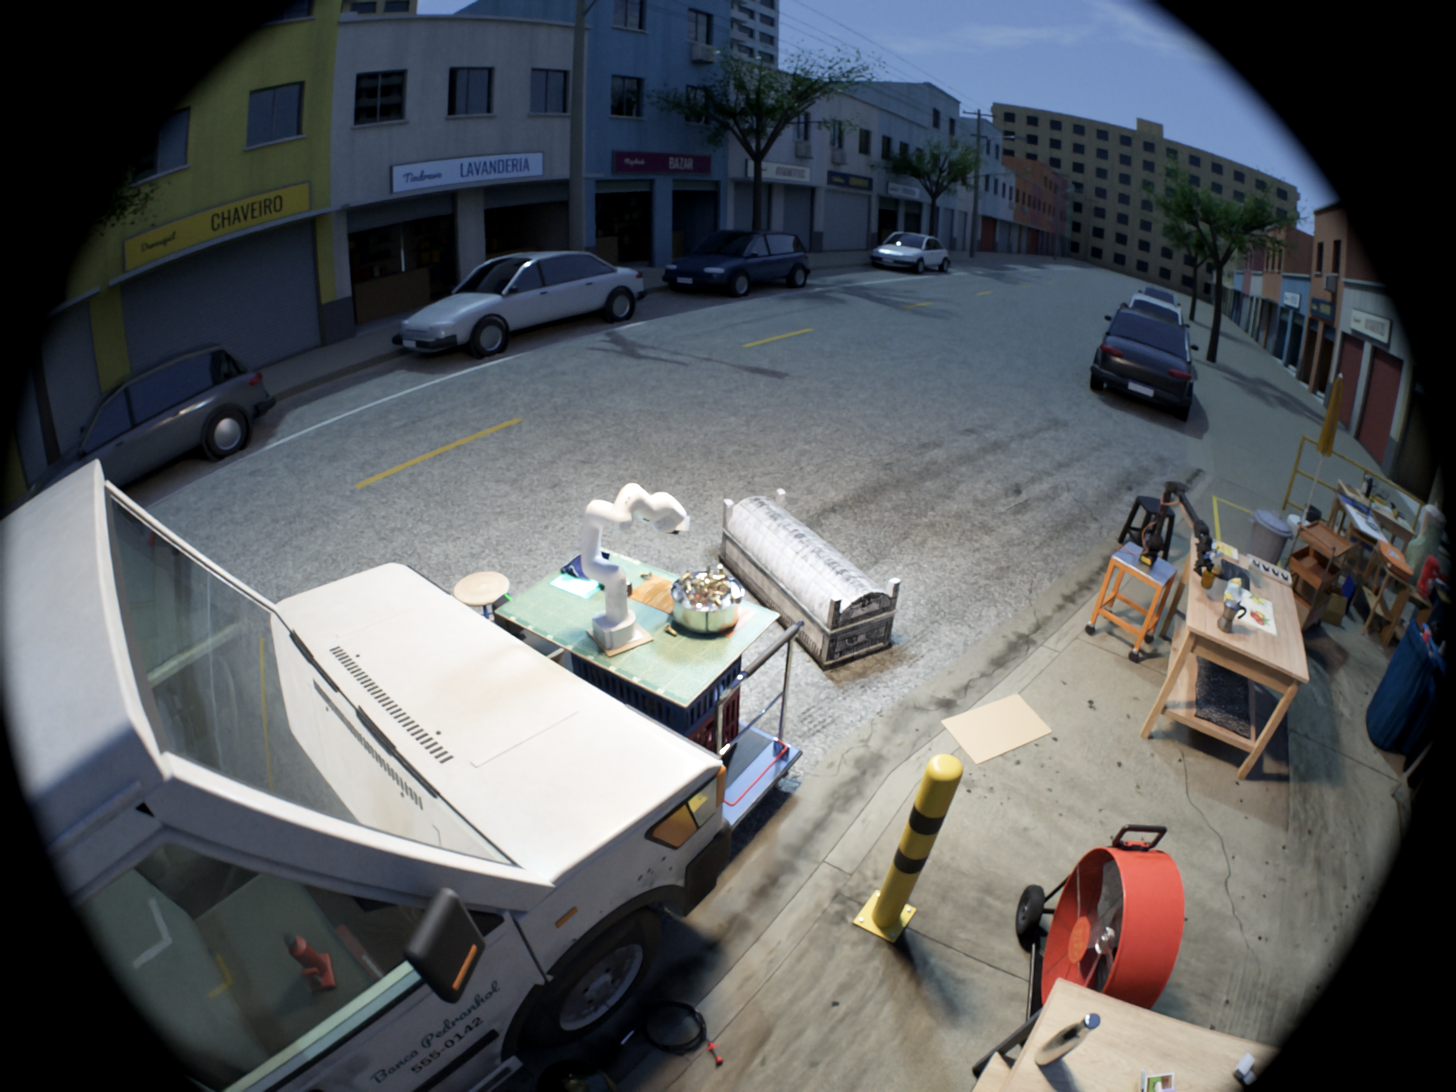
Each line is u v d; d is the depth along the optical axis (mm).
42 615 591
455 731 1690
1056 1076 1075
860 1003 1954
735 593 2453
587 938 1501
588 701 1906
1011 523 4976
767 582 3874
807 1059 1773
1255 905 1968
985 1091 1408
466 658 2011
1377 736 2559
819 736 3102
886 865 2474
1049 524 4994
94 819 444
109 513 1182
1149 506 4365
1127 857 1630
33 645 535
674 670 2251
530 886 1239
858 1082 1681
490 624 2267
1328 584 3371
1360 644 3535
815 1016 1919
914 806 1877
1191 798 2590
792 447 6103
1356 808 2235
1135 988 1336
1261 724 2956
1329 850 2072
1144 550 3378
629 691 2609
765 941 2194
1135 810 2586
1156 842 1677
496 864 1197
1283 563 4640
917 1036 1816
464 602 3182
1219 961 1790
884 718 3200
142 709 593
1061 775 2823
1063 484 5705
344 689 1771
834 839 2596
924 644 3692
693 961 2117
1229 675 3025
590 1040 1816
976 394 8004
